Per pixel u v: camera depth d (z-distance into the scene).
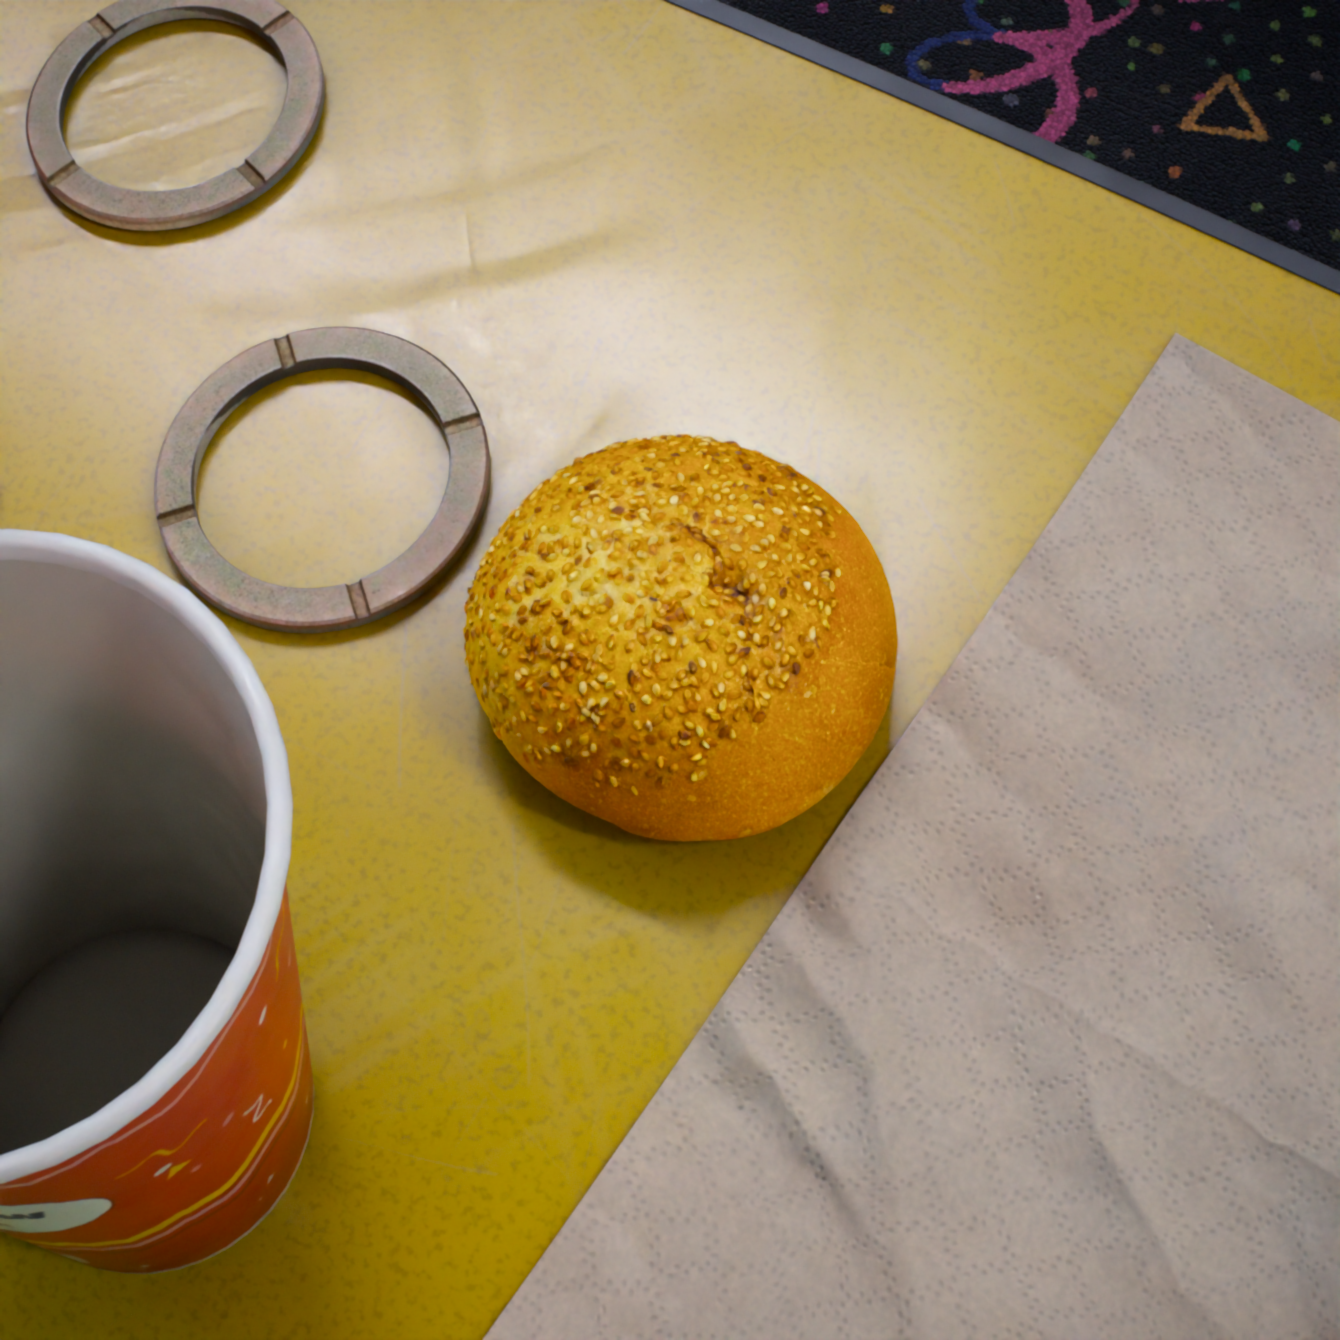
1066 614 0.428
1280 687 0.420
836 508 0.412
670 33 0.495
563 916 0.407
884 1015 0.396
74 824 0.374
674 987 0.401
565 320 0.463
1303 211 1.381
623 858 0.412
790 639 0.393
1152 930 0.400
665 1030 0.397
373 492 0.447
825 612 0.397
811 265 0.466
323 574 0.439
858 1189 0.383
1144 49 1.441
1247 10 1.453
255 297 0.469
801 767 0.396
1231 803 0.410
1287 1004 0.393
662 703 0.389
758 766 0.393
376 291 0.468
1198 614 0.427
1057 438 0.446
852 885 0.407
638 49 0.493
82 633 0.332
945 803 0.413
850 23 1.459
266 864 0.294
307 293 0.468
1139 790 0.412
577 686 0.393
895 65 1.442
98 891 0.391
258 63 0.496
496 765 0.421
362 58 0.496
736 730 0.390
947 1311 0.373
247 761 0.325
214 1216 0.359
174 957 0.400
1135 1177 0.381
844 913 0.404
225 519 0.446
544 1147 0.389
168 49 0.500
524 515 0.410
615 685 0.390
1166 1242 0.376
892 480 0.443
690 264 0.467
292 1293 0.380
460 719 0.425
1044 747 0.417
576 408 0.453
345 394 0.457
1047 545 0.435
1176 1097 0.387
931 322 0.459
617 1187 0.385
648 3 0.499
